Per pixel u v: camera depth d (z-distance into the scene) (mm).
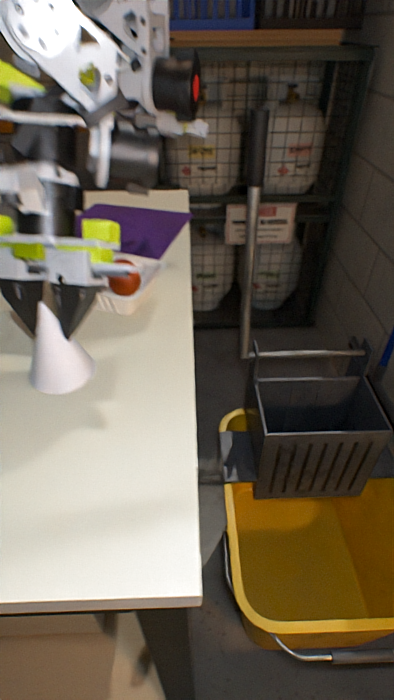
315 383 855
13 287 385
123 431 373
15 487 328
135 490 326
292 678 909
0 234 374
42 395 410
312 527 1081
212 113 1419
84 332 493
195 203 1514
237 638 969
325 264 1708
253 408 854
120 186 1484
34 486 329
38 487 328
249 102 1670
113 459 349
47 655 759
